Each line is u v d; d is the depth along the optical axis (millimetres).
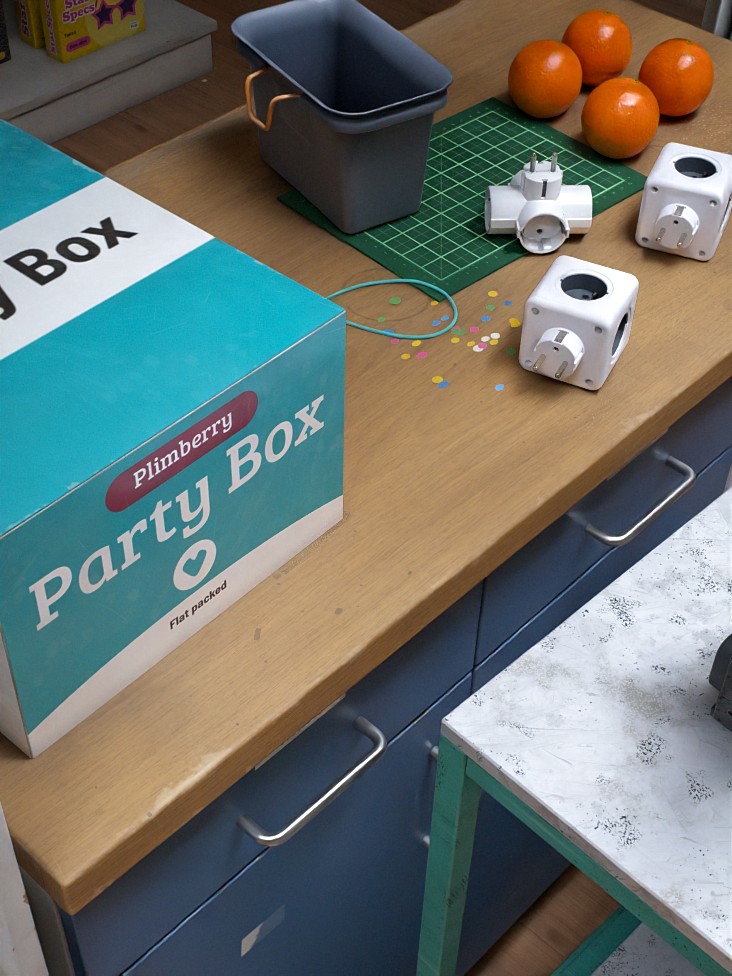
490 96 1500
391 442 1101
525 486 1069
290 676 933
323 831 1118
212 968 1092
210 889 1018
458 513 1046
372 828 1194
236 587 970
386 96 1312
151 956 1001
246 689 924
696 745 939
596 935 1565
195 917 1023
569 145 1426
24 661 824
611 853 878
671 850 881
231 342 879
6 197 991
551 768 923
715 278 1269
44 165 1023
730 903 855
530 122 1457
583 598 1296
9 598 785
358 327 1204
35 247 948
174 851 947
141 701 915
